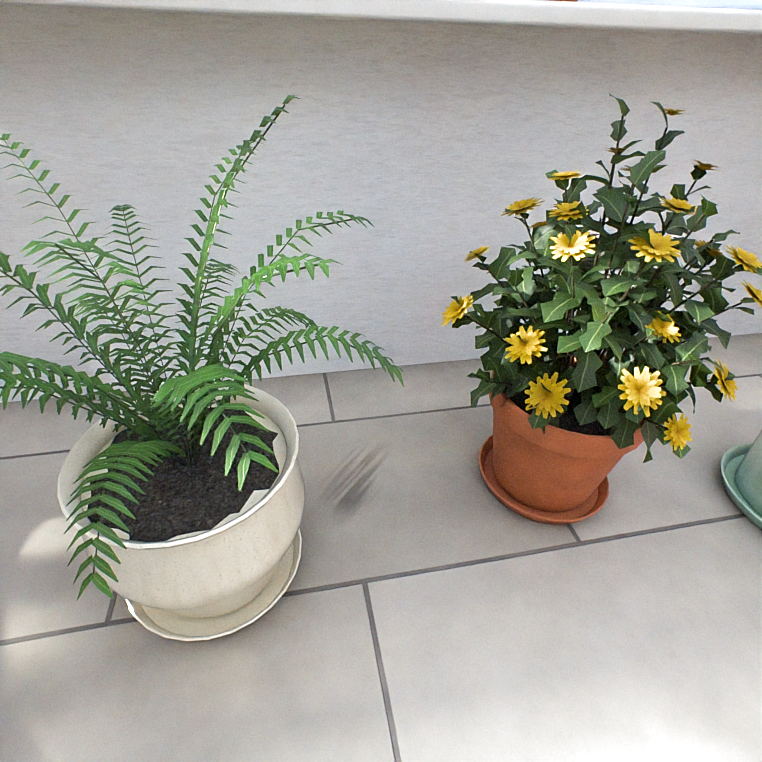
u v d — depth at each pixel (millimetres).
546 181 793
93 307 299
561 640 527
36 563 588
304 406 851
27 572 578
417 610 551
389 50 639
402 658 508
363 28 619
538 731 457
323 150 698
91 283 747
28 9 548
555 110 727
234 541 426
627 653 517
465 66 668
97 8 528
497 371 565
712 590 580
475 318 573
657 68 719
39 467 717
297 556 586
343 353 920
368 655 510
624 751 446
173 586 422
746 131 808
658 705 477
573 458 567
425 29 633
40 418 807
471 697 479
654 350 472
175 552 404
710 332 493
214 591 437
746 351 1046
